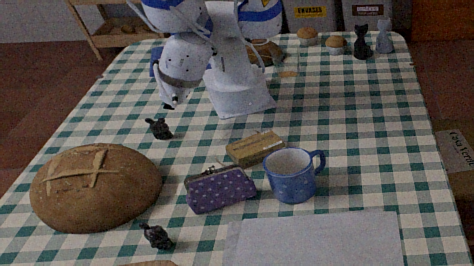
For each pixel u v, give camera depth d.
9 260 0.709
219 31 0.879
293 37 1.348
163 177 0.859
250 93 0.992
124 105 1.058
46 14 2.771
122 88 1.119
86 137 0.960
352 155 0.909
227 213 0.785
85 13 2.786
